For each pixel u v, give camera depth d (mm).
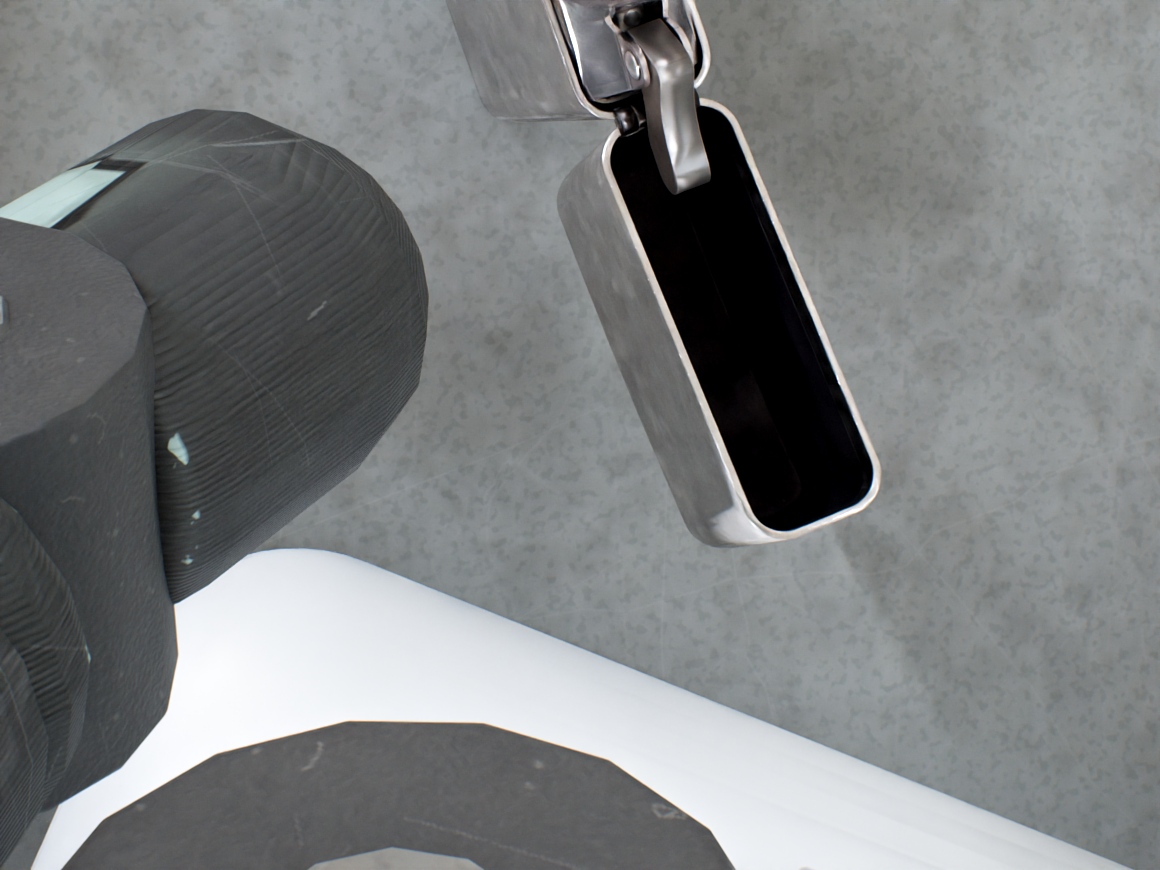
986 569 269
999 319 269
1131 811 274
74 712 128
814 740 265
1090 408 272
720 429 240
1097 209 271
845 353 264
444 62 253
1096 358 272
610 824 82
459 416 254
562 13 218
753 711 263
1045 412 270
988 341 269
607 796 83
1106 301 272
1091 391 272
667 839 81
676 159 217
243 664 222
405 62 252
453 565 254
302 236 148
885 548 266
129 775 222
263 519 146
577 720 230
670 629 260
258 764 84
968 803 254
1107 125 271
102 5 244
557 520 257
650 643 260
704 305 242
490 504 255
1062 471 271
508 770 84
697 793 232
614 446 258
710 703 243
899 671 267
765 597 263
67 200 148
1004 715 270
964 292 268
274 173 150
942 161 267
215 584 229
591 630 258
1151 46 272
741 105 261
